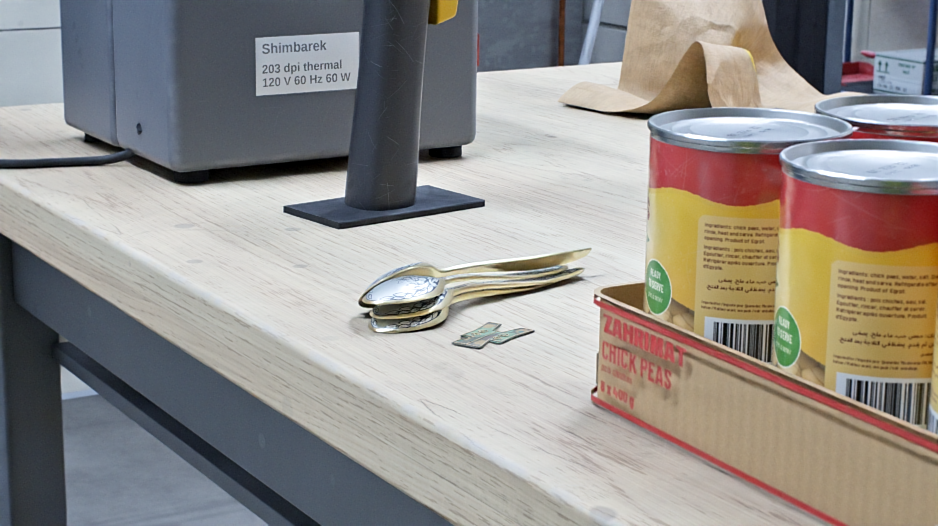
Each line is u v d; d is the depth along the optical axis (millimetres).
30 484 1389
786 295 622
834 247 600
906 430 568
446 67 1199
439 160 1218
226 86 1122
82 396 3628
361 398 752
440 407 719
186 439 1171
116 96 1184
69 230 1044
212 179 1148
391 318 821
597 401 718
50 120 1352
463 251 970
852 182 590
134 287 964
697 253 668
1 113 1380
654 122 694
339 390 769
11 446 1375
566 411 716
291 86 1144
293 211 1049
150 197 1094
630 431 694
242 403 1008
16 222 1128
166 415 1216
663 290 683
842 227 596
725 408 649
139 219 1036
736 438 645
